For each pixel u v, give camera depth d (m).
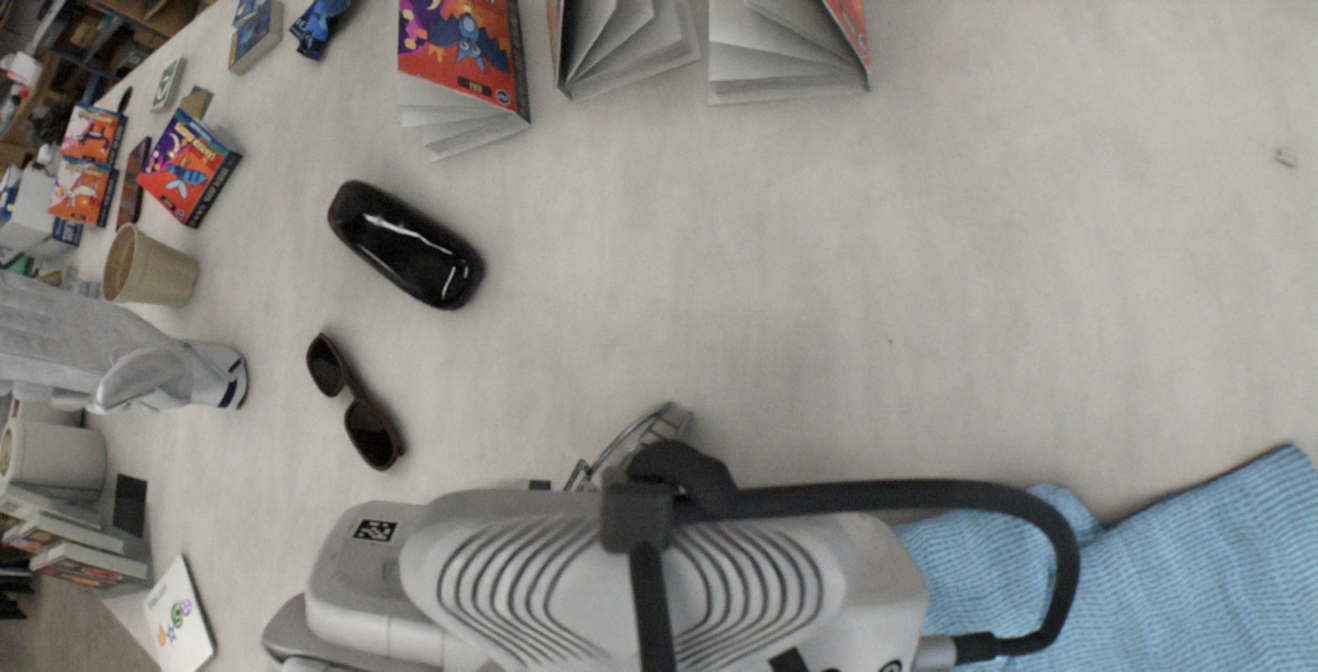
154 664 1.916
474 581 0.096
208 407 0.544
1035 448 0.129
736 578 0.079
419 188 0.430
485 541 0.100
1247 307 0.081
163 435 0.593
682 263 0.270
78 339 0.413
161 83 0.929
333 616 0.148
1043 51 0.158
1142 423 0.101
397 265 0.379
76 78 4.470
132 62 4.011
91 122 1.025
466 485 0.317
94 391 0.401
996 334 0.153
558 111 0.358
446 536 0.101
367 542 0.185
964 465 0.148
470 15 0.371
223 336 0.563
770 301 0.231
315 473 0.410
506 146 0.381
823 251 0.219
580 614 0.089
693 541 0.087
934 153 0.190
